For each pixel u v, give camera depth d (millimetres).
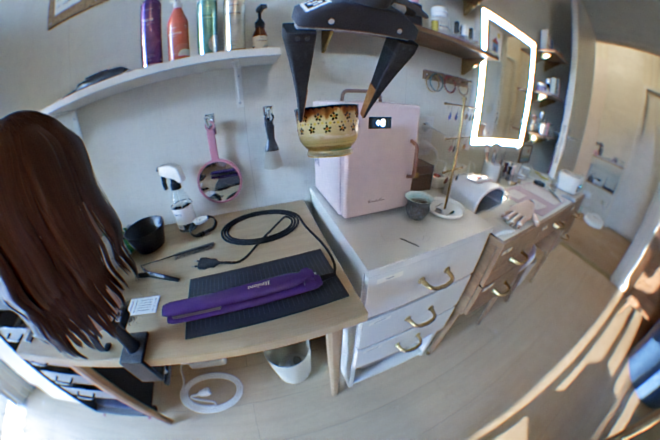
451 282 472
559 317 954
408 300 515
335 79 598
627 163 1383
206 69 433
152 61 330
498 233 537
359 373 803
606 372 512
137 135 462
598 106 1598
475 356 886
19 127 66
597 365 580
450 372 838
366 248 451
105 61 324
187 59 334
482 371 807
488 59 602
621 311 785
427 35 488
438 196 668
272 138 587
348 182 479
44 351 159
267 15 445
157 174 535
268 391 792
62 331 105
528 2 616
